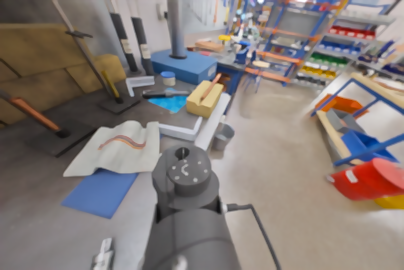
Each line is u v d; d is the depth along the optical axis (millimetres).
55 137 328
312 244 847
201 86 551
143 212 245
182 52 809
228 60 1101
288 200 1041
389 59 7914
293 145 1537
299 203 1035
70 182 266
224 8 1868
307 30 2627
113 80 581
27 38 326
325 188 1167
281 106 2239
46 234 207
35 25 345
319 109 1937
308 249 825
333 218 985
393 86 1265
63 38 386
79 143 337
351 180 1069
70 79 439
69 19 459
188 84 688
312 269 758
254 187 1084
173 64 726
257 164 1263
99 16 538
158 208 95
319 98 2744
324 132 1825
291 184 1151
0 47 297
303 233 886
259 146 1449
